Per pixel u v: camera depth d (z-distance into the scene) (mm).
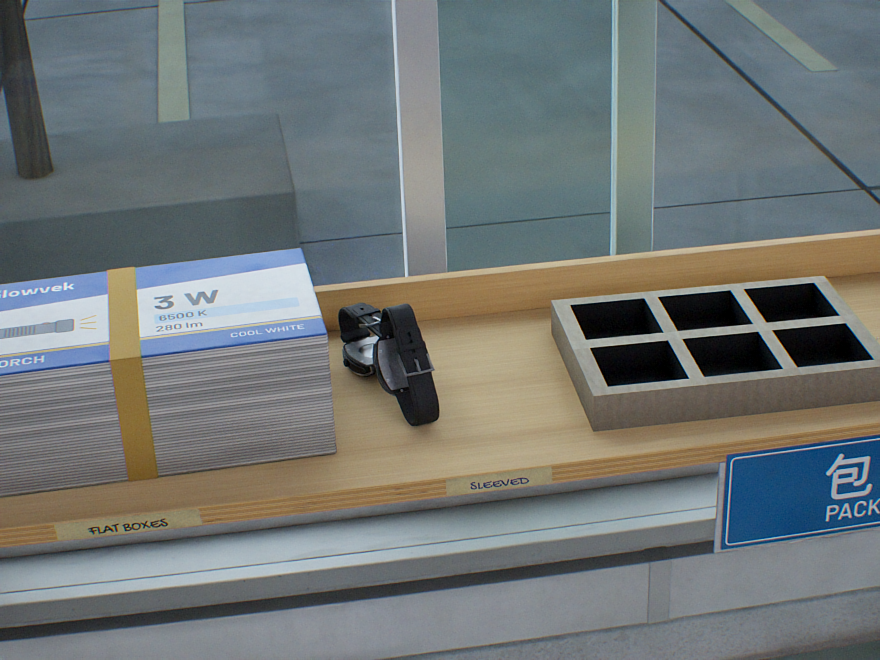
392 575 1610
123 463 1186
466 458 1210
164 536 1645
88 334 1184
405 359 1240
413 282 1398
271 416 1194
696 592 1686
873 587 1762
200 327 1188
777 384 1243
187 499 1170
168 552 1624
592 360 1275
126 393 1159
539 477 1202
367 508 1672
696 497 1685
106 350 1159
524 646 1710
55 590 1569
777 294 1389
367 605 1618
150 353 1153
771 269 1455
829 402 1258
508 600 1646
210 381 1170
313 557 1611
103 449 1177
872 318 1394
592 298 1374
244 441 1199
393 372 1268
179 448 1190
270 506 1173
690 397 1237
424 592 1624
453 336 1389
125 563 1608
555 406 1276
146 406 1168
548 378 1317
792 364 1258
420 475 1191
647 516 1657
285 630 1615
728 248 1439
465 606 1640
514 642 1705
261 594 1593
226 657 1618
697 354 1312
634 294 1379
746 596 1701
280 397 1188
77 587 1573
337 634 1628
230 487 1184
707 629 1745
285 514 1178
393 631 1639
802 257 1455
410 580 1644
